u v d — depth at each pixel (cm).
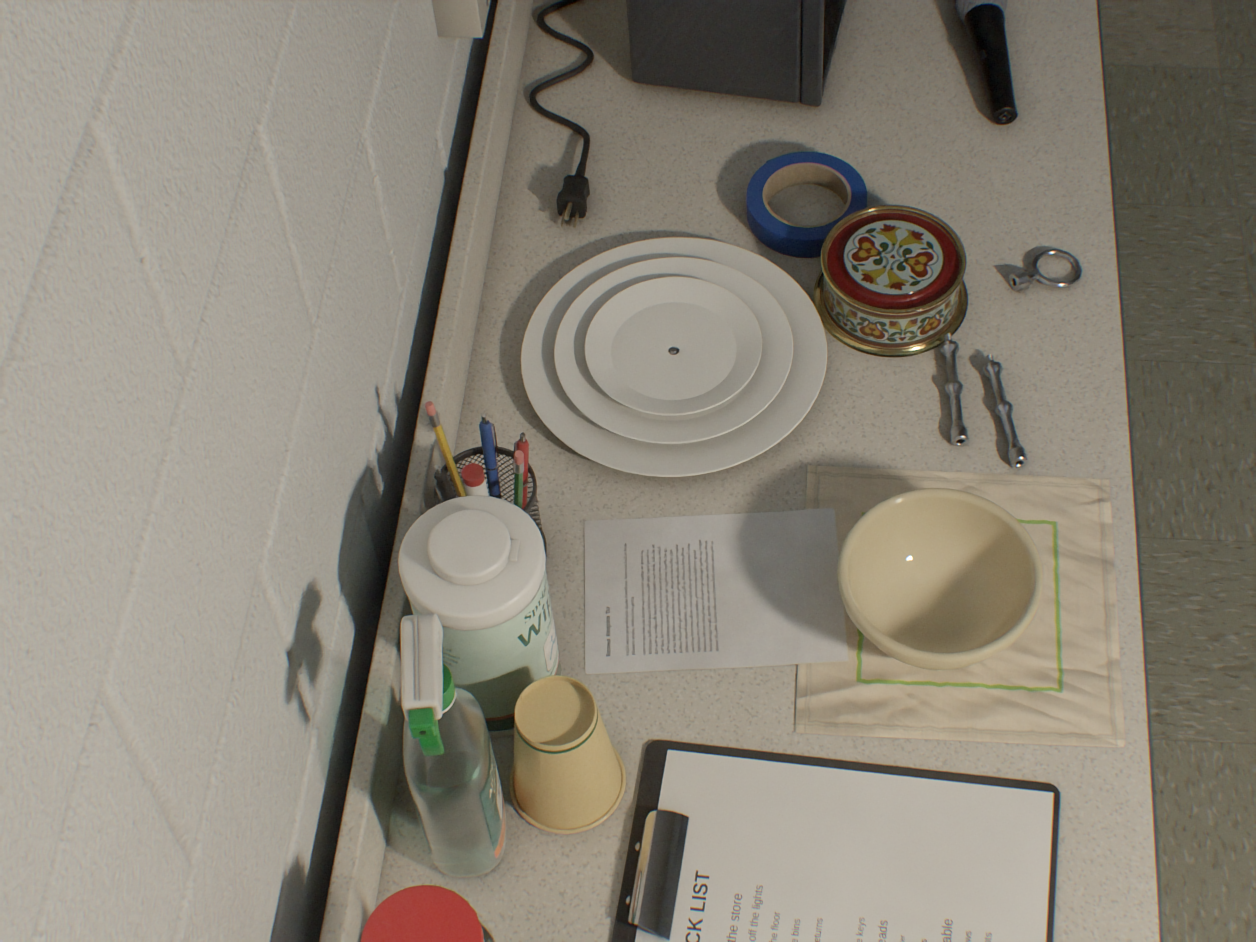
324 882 149.4
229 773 124.0
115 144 100.0
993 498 168.6
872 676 159.1
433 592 143.8
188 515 114.2
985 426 173.2
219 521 120.2
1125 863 148.7
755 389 174.6
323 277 142.3
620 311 179.9
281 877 137.2
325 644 147.1
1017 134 193.6
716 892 148.6
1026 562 157.3
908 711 157.1
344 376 149.6
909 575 162.6
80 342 96.5
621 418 173.3
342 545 151.1
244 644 126.8
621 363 176.8
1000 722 156.1
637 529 168.6
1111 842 149.8
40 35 90.0
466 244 177.7
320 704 147.0
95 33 96.7
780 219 185.1
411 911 131.3
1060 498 168.3
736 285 181.3
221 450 120.0
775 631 162.1
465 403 177.4
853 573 158.8
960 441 171.8
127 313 102.8
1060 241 185.2
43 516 92.7
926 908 147.0
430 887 132.3
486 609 142.9
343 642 152.7
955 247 178.8
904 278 176.2
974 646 157.7
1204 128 312.0
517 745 147.7
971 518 160.9
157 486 109.4
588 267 184.0
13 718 90.0
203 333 115.9
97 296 98.5
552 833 152.6
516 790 153.2
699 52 193.5
